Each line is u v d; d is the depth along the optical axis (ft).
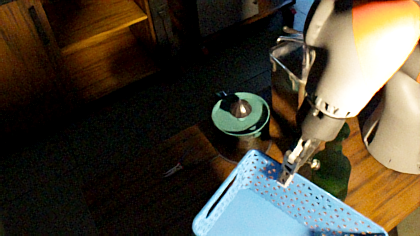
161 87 8.626
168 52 8.308
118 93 8.415
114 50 9.032
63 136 7.766
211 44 9.636
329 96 2.104
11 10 6.222
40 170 7.206
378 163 4.050
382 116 3.949
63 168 7.209
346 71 2.019
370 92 2.085
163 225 3.692
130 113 8.113
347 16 1.979
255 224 2.535
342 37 1.976
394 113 3.779
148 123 7.886
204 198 3.873
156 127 7.798
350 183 3.901
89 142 7.618
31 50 6.703
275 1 9.795
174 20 9.373
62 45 7.169
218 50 9.451
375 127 4.106
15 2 6.197
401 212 3.652
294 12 9.736
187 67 9.063
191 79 8.759
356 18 1.954
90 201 3.921
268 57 9.157
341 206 2.357
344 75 2.032
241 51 9.373
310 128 2.230
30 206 6.679
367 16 1.936
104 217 3.786
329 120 2.188
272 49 4.209
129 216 3.779
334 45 2.008
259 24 10.129
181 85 8.636
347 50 1.973
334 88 2.079
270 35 9.764
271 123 4.520
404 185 3.851
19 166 7.298
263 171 2.580
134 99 8.404
